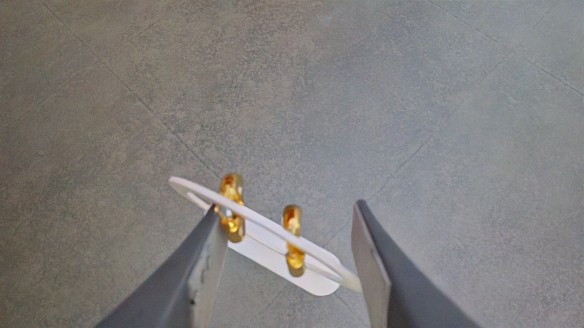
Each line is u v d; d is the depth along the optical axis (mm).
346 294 280
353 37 379
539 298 274
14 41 392
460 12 388
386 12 391
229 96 355
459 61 362
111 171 327
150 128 344
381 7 394
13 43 391
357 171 319
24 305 284
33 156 336
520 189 308
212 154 331
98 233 305
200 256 111
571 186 308
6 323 279
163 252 297
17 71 375
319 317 274
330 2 399
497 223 297
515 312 271
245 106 350
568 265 283
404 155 324
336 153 327
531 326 267
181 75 367
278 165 324
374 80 357
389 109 343
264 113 346
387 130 335
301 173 320
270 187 316
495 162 319
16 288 289
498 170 316
